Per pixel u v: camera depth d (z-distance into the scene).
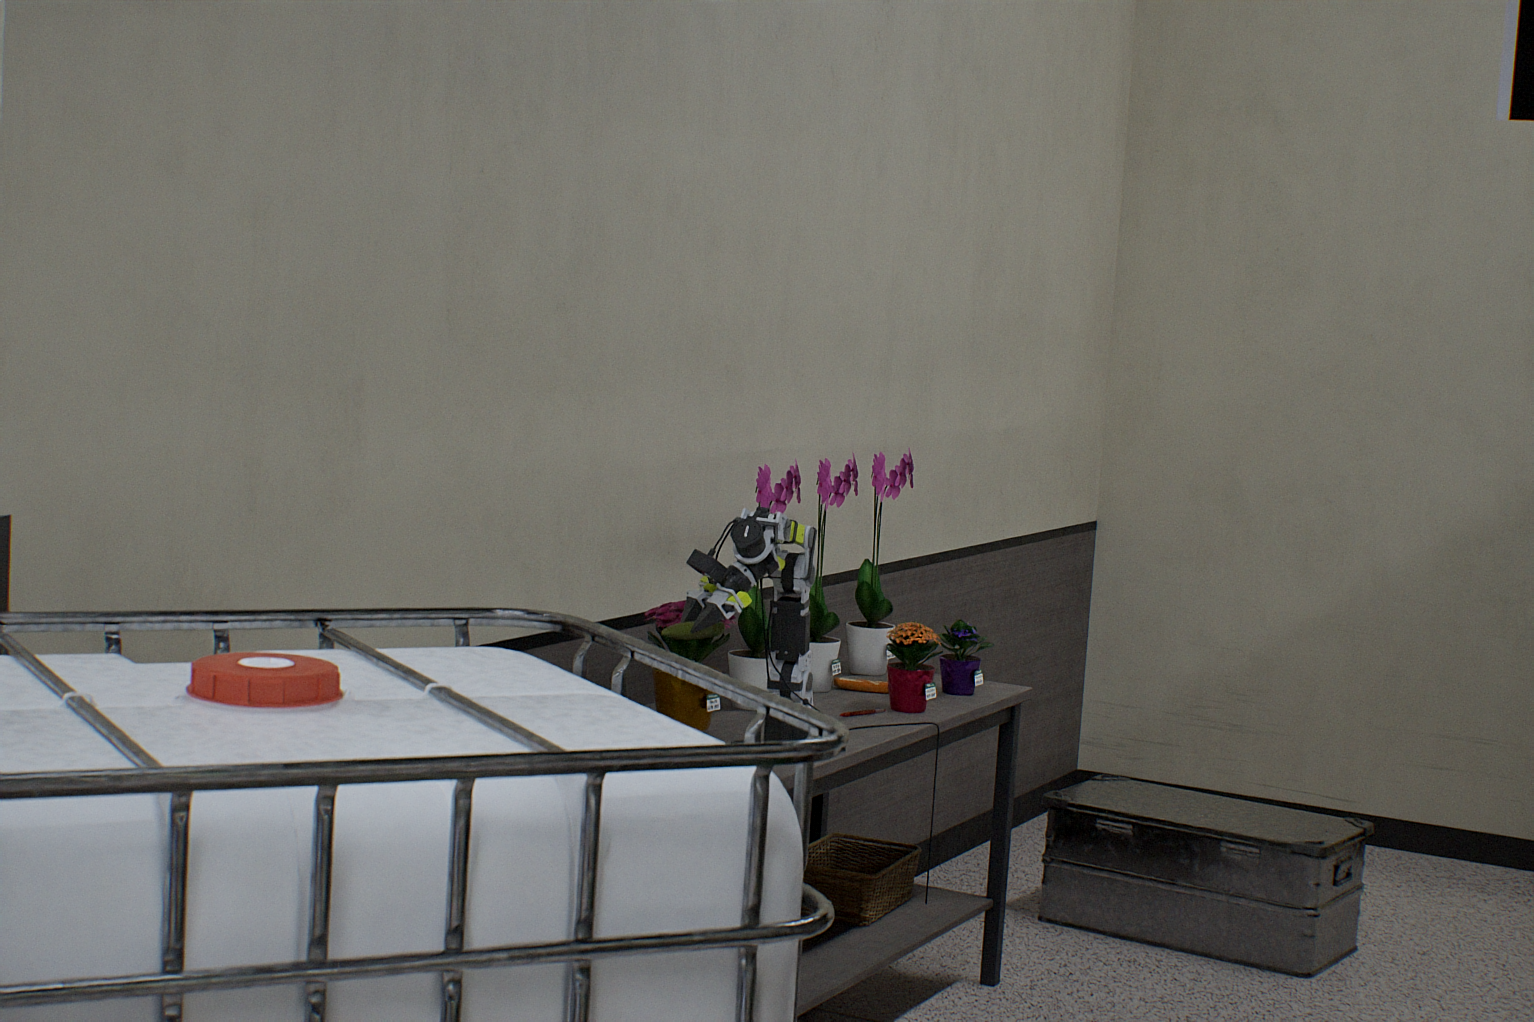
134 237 3.892
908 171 6.568
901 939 5.652
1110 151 7.999
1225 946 6.442
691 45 5.439
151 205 3.920
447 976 2.776
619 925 2.888
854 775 5.195
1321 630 7.941
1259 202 7.937
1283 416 7.950
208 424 4.103
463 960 2.761
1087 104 7.758
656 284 5.412
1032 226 7.437
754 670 5.470
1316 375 7.893
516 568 5.018
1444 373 7.711
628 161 5.247
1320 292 7.869
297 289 4.279
